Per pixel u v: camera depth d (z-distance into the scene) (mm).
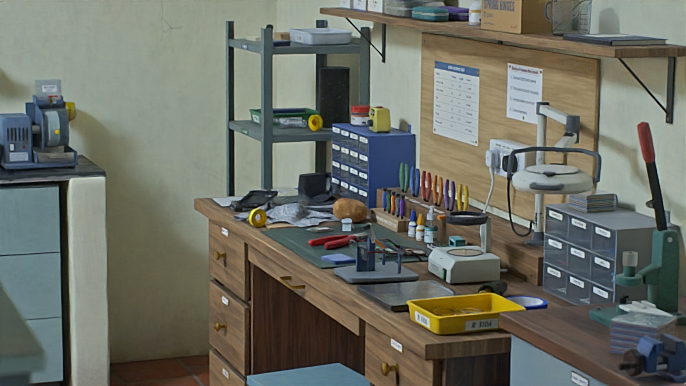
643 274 2982
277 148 5848
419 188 4328
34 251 5171
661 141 3295
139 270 5744
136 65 5615
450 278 3548
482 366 3123
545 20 3551
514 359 3049
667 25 3250
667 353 2615
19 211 5131
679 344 2597
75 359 5258
